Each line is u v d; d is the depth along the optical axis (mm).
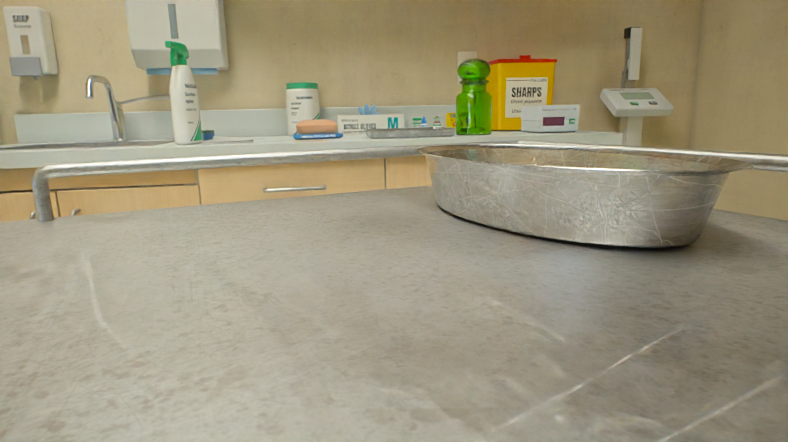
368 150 439
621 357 140
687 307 174
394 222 322
